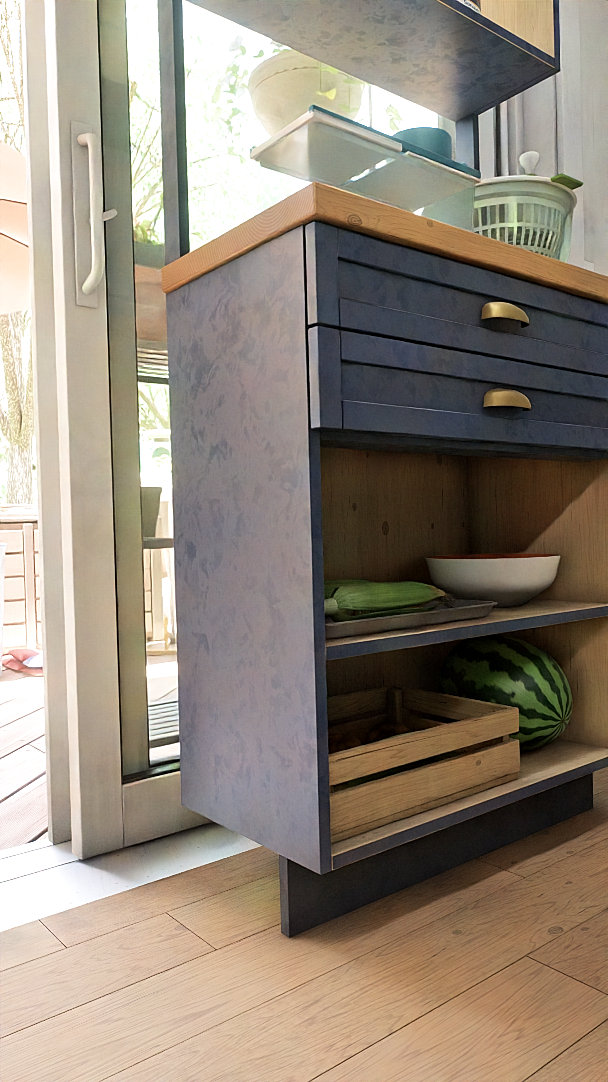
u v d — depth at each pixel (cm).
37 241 128.0
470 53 135.6
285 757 98.4
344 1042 78.6
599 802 144.3
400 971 91.0
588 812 139.5
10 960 95.7
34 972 92.9
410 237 99.0
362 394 96.7
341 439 96.1
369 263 96.5
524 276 114.4
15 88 943.2
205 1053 77.5
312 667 93.7
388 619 105.5
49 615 129.0
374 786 102.4
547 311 119.9
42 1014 84.6
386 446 104.3
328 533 136.0
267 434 99.2
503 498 152.3
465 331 107.4
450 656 141.6
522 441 115.1
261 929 101.5
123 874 118.1
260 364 99.9
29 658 297.1
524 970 90.5
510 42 132.9
